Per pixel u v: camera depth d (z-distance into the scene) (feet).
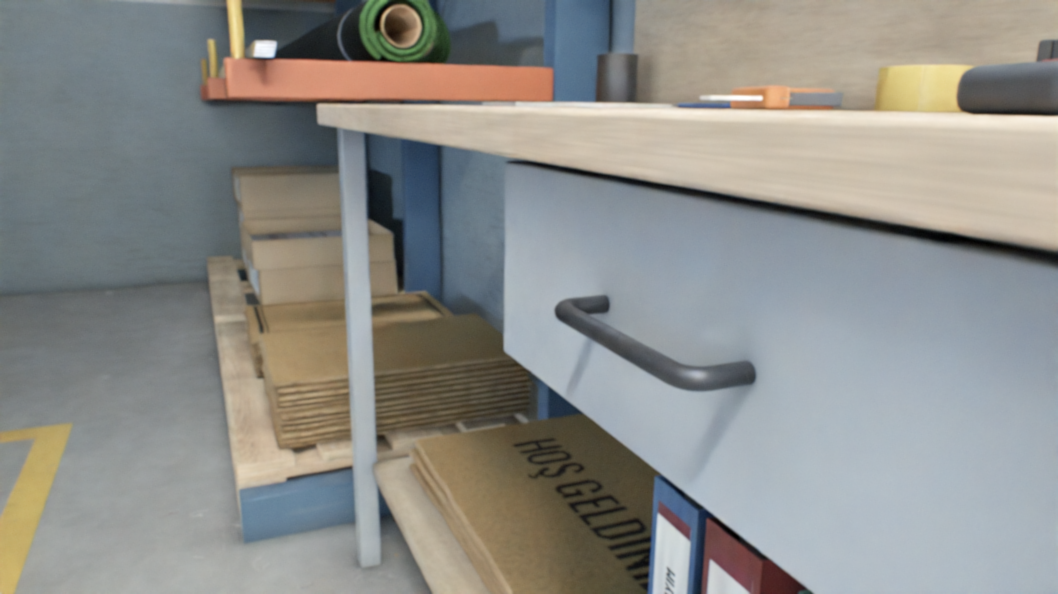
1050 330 0.766
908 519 0.945
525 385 6.384
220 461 6.536
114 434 7.040
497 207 7.940
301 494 5.395
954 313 0.862
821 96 2.919
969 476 0.863
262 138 12.896
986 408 0.837
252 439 5.857
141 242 12.536
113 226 12.323
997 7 2.856
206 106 12.453
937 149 0.783
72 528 5.488
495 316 8.274
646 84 5.067
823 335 1.049
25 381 8.337
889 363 0.951
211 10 12.167
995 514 0.838
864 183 0.872
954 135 0.765
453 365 6.024
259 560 5.131
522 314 2.037
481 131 1.996
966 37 2.979
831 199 0.919
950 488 0.886
